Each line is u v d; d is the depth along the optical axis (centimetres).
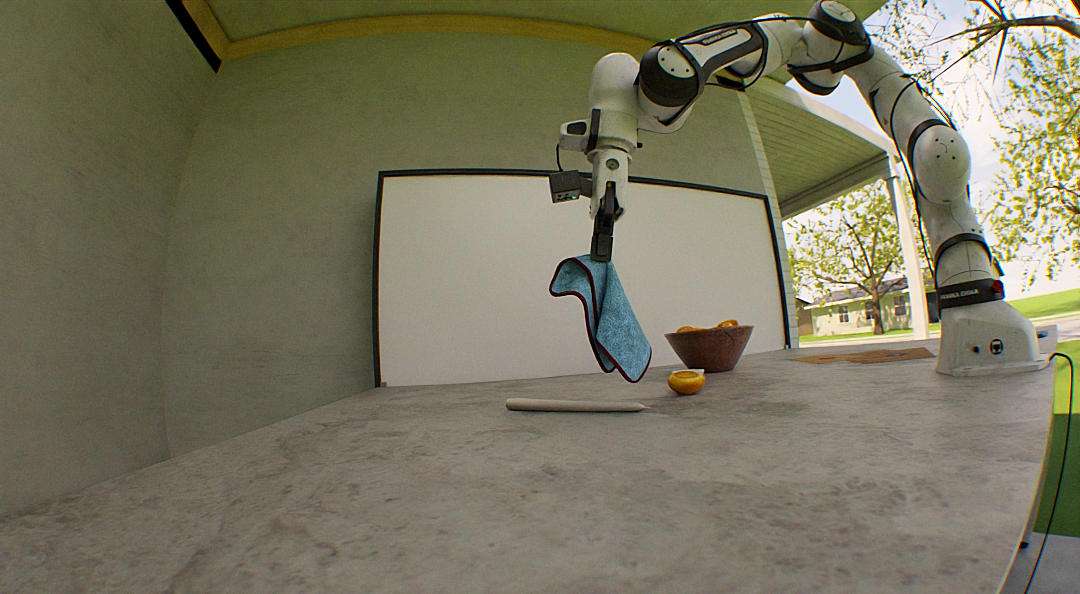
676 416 46.6
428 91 153.5
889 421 25.2
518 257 134.9
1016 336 22.7
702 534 16.0
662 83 43.2
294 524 16.9
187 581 8.1
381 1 141.8
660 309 145.5
